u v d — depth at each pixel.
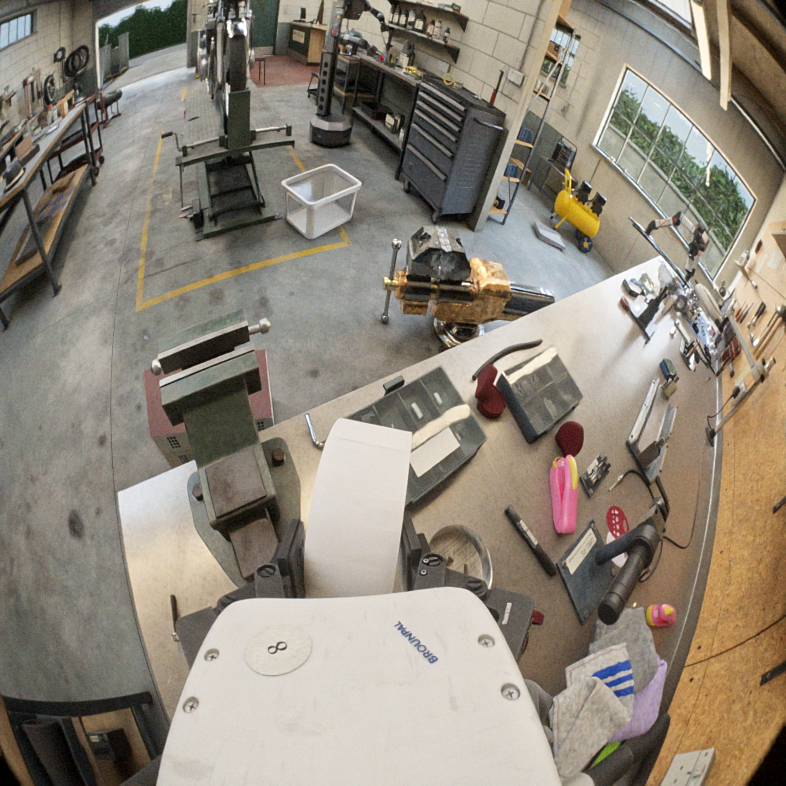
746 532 0.326
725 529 0.433
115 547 0.915
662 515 0.348
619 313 0.992
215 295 1.748
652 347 0.961
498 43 1.901
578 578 0.433
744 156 1.260
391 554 0.142
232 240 2.039
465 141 2.130
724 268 2.027
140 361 1.393
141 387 1.324
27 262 1.156
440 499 0.476
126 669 0.674
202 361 0.363
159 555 0.326
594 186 3.527
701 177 2.046
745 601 0.208
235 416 0.336
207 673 0.057
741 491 0.438
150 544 0.328
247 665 0.063
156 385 0.981
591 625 0.394
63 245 1.644
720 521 0.480
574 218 3.373
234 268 1.899
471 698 0.054
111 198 2.076
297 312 1.823
